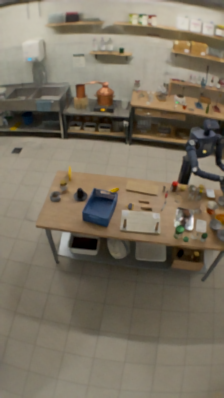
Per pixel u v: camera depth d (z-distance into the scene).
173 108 3.933
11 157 4.522
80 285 2.959
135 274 3.044
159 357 2.360
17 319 2.651
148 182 2.834
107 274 3.051
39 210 3.703
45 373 2.245
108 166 4.297
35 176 4.170
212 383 2.076
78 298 2.850
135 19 3.210
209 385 2.066
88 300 2.834
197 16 3.050
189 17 3.105
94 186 2.800
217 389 2.014
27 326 2.603
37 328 2.594
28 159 4.463
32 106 4.297
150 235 2.385
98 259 2.937
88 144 4.703
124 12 3.273
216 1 2.478
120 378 2.221
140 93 4.279
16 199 3.848
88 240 3.053
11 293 2.865
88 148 4.624
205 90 4.071
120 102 4.556
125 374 2.250
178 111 3.910
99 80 4.384
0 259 3.169
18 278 3.001
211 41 3.341
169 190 2.754
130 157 4.448
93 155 4.490
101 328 2.611
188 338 2.479
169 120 4.784
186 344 2.435
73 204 2.639
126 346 2.465
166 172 4.201
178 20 3.057
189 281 2.952
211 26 2.986
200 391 2.033
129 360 2.356
